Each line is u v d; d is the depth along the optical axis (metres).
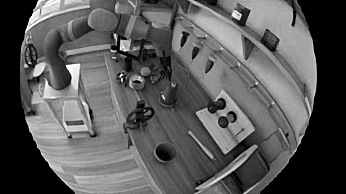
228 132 0.863
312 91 0.306
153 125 0.822
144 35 0.753
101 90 1.876
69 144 1.103
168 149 0.673
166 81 1.146
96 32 2.283
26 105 0.806
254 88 0.738
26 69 1.443
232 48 0.890
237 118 0.816
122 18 0.700
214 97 1.108
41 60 1.792
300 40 0.393
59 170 0.689
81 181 0.788
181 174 0.607
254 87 0.737
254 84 0.736
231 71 0.930
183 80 1.205
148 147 0.703
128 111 0.852
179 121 0.888
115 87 0.968
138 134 0.750
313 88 0.294
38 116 1.077
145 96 0.979
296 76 0.408
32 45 1.186
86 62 2.210
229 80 0.956
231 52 0.904
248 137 0.815
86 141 1.245
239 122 0.801
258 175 0.388
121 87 0.983
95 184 0.857
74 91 0.866
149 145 0.714
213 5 0.814
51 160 0.718
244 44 0.636
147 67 1.118
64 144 1.063
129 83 1.018
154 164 0.629
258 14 0.642
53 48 0.623
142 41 0.941
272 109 0.616
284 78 0.558
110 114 1.639
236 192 0.395
